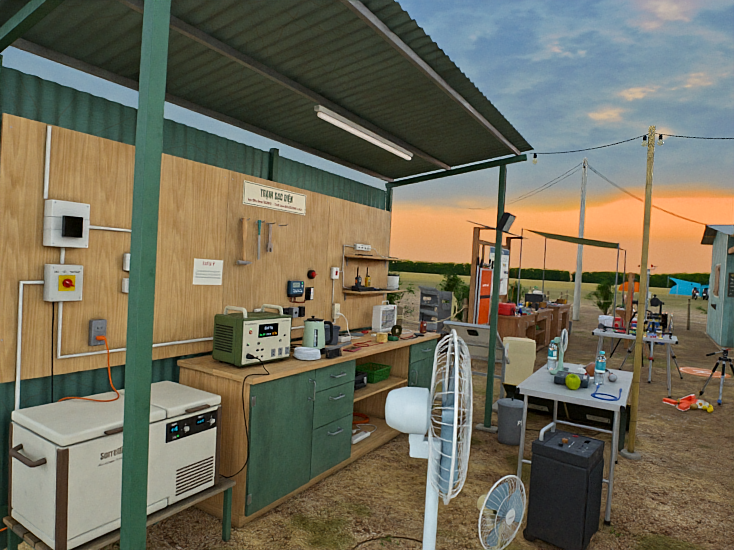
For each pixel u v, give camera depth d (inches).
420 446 45.46
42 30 78.18
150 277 52.29
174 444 82.65
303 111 119.59
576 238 371.84
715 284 484.54
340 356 123.48
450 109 124.60
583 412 173.99
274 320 110.25
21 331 80.63
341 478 124.63
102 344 91.79
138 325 51.37
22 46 79.18
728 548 98.92
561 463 95.19
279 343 112.01
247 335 103.73
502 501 74.99
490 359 168.15
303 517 104.23
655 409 206.84
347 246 164.92
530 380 125.39
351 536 97.87
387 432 150.17
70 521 67.81
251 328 104.57
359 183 174.51
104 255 92.47
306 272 146.54
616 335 240.58
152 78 51.01
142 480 52.70
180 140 108.53
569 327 458.77
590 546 98.18
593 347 384.03
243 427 97.60
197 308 112.32
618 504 117.33
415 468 133.46
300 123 127.56
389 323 176.29
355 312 171.72
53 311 83.72
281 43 88.45
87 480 69.73
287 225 137.85
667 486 128.83
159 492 80.49
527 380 125.22
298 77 102.43
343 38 88.28
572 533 93.36
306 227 145.29
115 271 94.58
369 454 141.72
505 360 199.38
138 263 51.24
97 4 72.45
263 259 130.27
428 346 170.48
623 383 127.21
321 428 117.47
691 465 144.49
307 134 137.36
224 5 75.24
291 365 109.50
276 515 104.38
